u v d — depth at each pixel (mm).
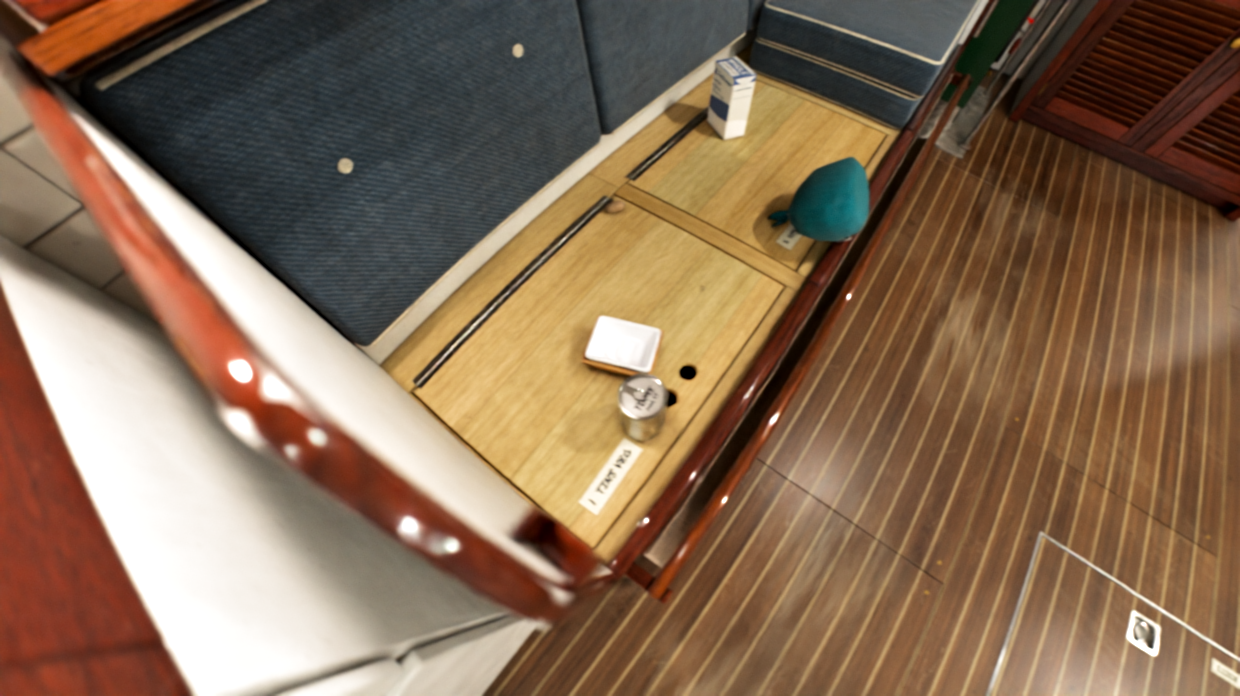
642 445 715
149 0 231
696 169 1004
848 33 963
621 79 820
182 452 304
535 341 807
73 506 181
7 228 329
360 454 133
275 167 441
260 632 218
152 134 343
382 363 796
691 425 727
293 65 406
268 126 416
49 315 297
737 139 1056
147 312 463
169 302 129
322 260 540
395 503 137
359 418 181
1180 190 1474
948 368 1147
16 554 142
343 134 483
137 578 183
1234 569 870
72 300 345
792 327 777
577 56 705
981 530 951
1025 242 1352
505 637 606
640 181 989
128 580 175
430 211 642
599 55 744
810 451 1059
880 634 866
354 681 254
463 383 773
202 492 284
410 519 139
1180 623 829
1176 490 963
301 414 122
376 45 459
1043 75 1485
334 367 256
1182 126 1316
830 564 939
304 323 332
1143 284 1264
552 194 945
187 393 392
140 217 155
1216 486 961
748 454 749
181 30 333
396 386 659
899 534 959
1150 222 1394
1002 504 975
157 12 237
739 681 841
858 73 1022
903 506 987
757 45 1129
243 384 117
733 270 866
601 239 911
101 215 154
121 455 244
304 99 430
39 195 337
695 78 1140
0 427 181
